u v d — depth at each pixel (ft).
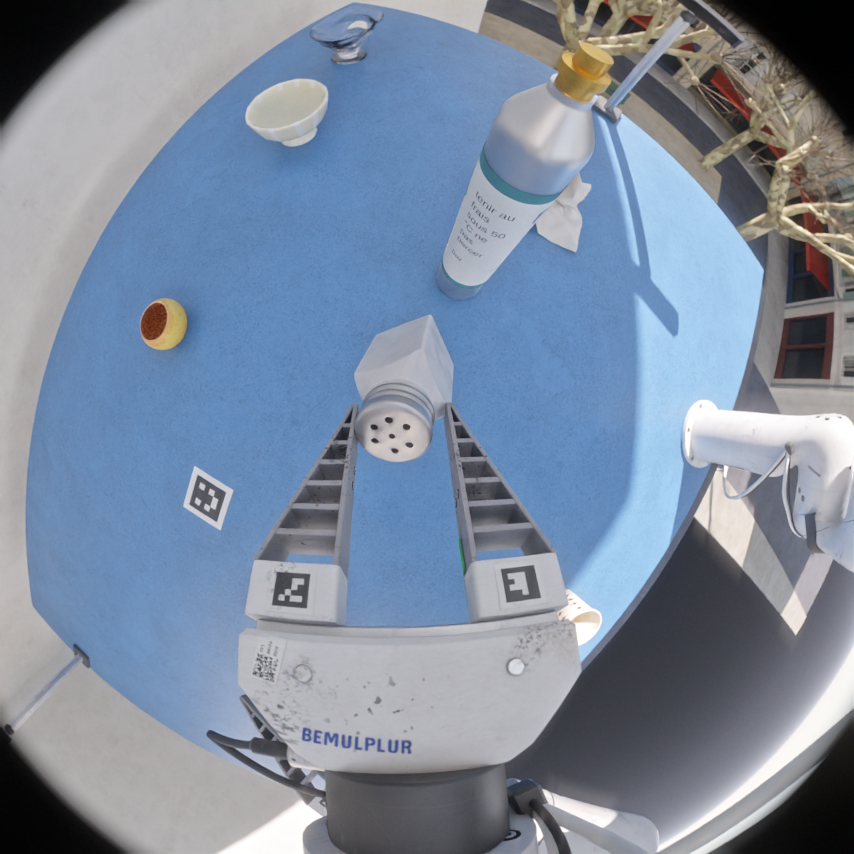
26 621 1.439
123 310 1.182
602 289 1.383
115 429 1.241
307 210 1.233
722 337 1.481
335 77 1.127
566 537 1.493
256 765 0.215
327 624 0.329
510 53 1.170
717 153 20.107
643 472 1.501
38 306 1.140
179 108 1.191
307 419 1.333
